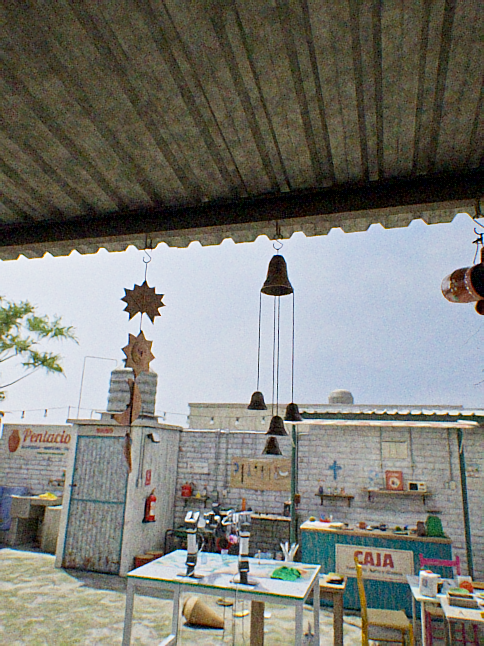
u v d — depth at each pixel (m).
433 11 0.992
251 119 1.292
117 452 7.285
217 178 1.521
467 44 1.029
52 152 1.464
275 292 1.540
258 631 4.512
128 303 1.602
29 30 1.091
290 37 1.063
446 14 0.989
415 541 5.680
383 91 1.160
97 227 1.805
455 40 1.022
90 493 7.242
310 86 1.192
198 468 8.355
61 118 1.326
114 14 1.026
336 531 5.950
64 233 1.847
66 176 1.614
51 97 1.257
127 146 1.451
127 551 6.814
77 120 1.330
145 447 7.394
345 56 1.077
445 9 0.983
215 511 7.450
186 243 1.940
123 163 1.490
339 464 7.677
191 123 1.306
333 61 1.093
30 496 9.052
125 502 7.016
